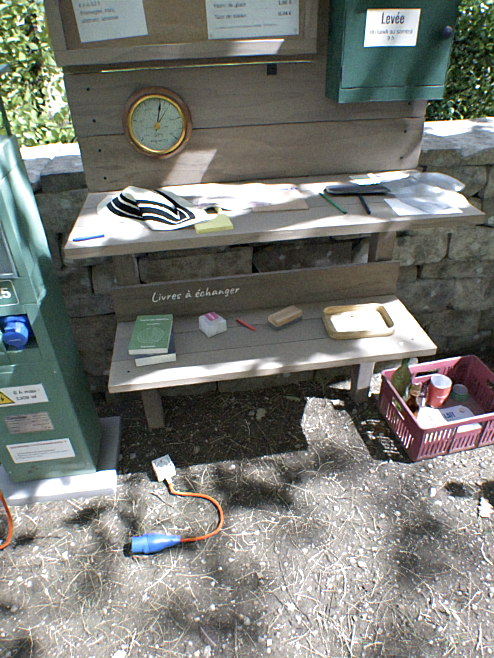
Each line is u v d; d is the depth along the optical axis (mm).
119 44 995
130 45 1000
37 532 1367
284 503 1434
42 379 1249
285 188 1143
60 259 1439
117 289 1346
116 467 1536
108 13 958
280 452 1601
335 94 1047
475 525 1346
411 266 1668
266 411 1767
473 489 1445
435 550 1288
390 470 1523
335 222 965
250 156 1184
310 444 1627
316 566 1264
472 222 995
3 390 1250
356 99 1036
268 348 1284
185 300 1401
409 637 1105
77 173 1312
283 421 1722
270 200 1074
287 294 1442
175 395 1852
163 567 1273
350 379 1904
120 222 1001
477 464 1530
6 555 1307
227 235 930
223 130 1138
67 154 1481
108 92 1052
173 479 1521
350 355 1247
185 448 1628
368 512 1398
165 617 1158
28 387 1256
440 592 1191
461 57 2031
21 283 1082
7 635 1128
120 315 1398
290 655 1083
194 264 1536
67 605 1190
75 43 981
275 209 1024
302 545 1317
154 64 1033
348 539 1328
